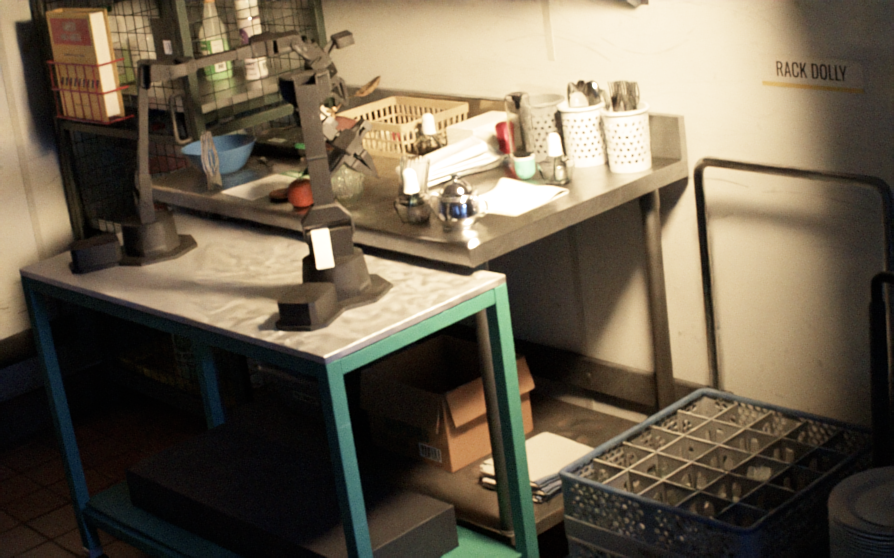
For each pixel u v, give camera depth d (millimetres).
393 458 3749
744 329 3508
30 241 4713
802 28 3140
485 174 3551
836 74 3107
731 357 3563
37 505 4252
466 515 3407
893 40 2981
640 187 3358
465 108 3885
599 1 3543
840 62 3090
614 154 3400
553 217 3181
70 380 4863
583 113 3451
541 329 4036
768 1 3185
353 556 2863
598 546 3106
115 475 4394
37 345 3598
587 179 3393
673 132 3439
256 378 4439
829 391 3370
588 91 3473
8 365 4690
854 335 3273
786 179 3291
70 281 3392
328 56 3552
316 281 2986
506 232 3093
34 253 4729
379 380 3728
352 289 2993
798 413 3242
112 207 4903
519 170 3445
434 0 3967
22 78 4618
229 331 2939
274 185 3714
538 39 3729
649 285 3535
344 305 2959
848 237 3210
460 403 3593
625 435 3264
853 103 3100
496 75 3878
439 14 3969
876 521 2589
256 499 3390
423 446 3683
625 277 3748
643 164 3398
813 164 3224
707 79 3373
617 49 3547
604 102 3392
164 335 5104
